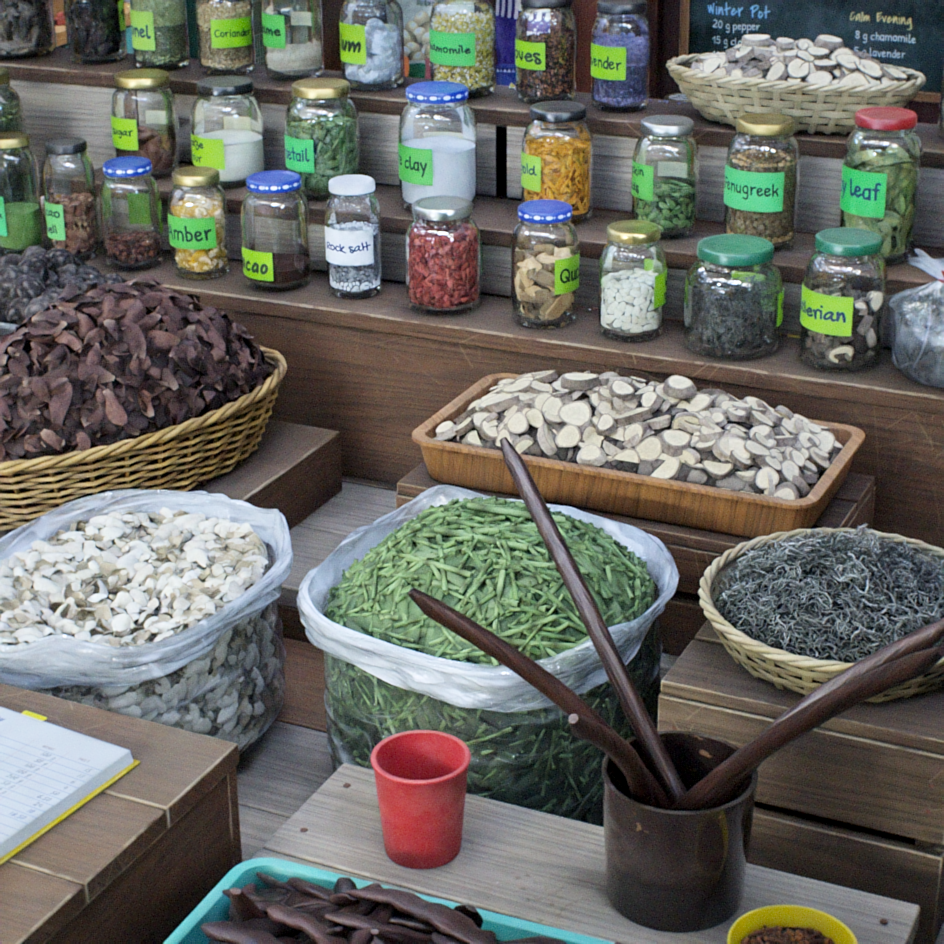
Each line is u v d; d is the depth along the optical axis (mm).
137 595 1722
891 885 1509
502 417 1901
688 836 1312
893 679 1134
